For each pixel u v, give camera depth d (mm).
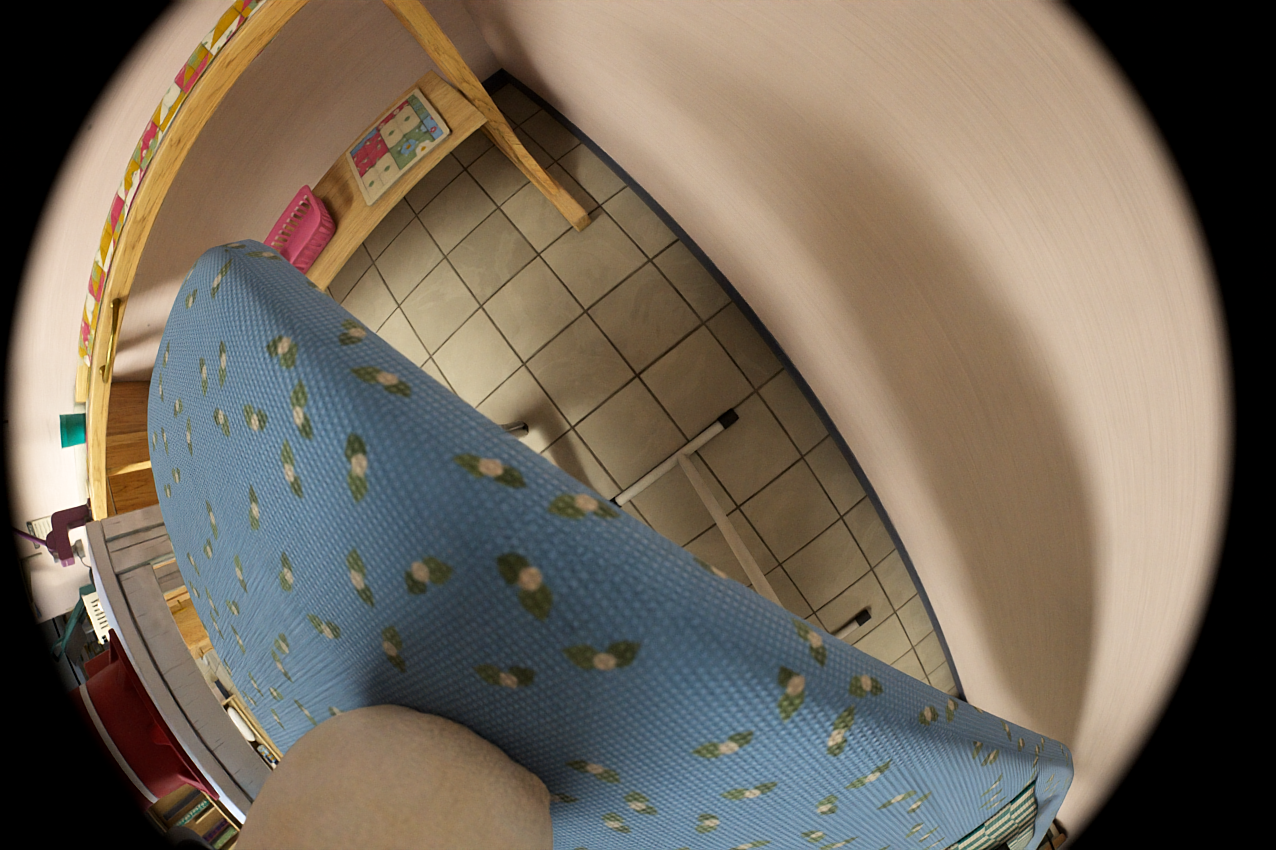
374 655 54
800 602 933
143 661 77
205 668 1651
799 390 892
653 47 327
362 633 54
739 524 938
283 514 55
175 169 162
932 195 199
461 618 50
